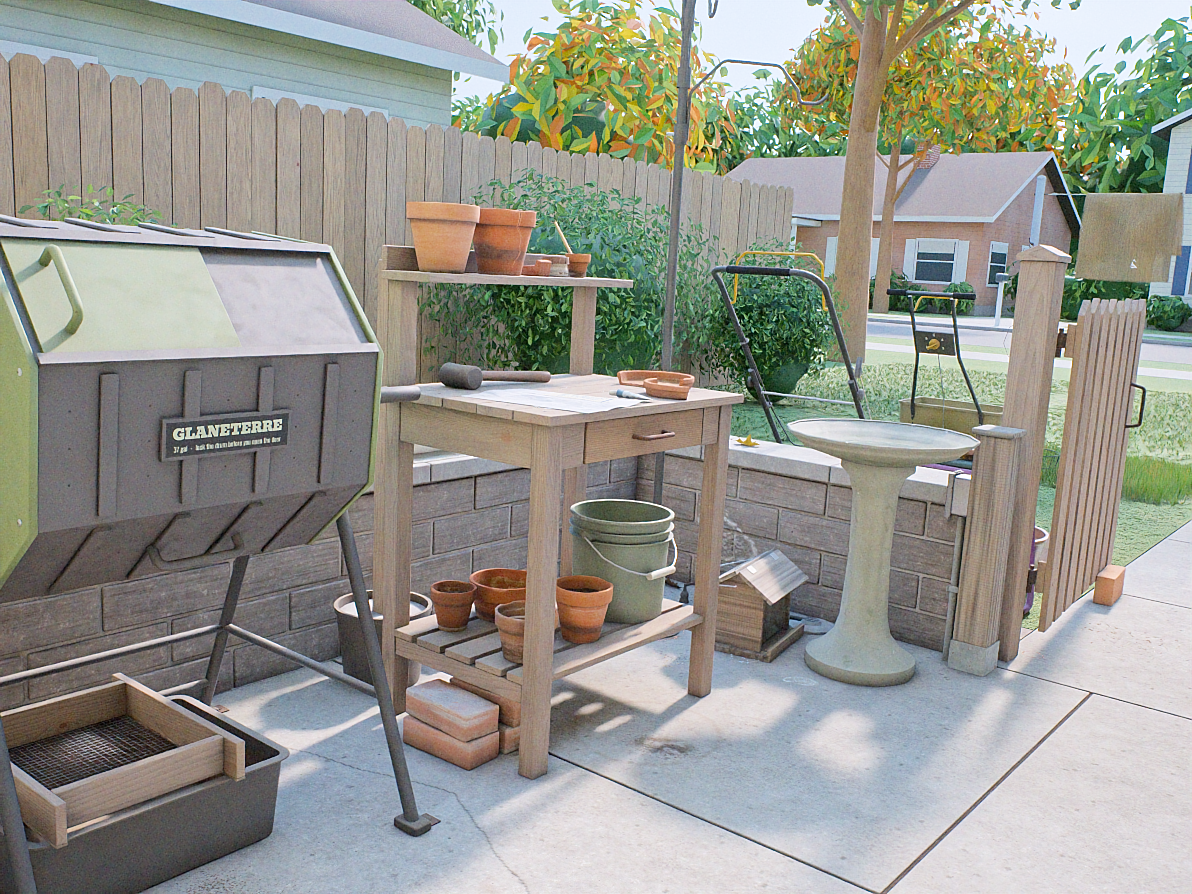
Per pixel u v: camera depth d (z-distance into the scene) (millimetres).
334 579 2659
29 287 1408
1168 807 2131
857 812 2047
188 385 1515
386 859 1805
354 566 1929
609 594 2289
